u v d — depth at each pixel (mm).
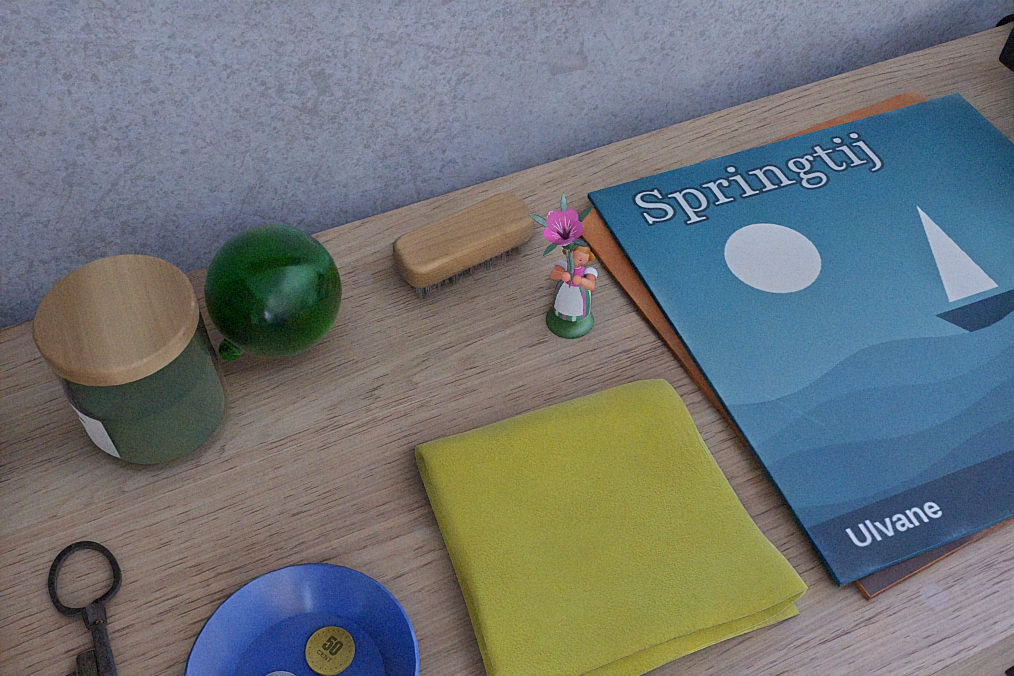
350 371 602
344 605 496
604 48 734
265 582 490
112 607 506
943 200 686
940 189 693
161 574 518
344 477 555
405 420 580
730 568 507
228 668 477
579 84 750
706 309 622
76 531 533
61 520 537
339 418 580
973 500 537
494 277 651
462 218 637
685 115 827
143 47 581
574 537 521
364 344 615
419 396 590
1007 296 631
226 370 602
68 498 546
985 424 569
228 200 689
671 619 486
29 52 555
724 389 583
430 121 714
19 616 503
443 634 498
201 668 465
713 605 491
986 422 570
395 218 685
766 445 559
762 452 556
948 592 514
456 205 694
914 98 765
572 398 590
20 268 657
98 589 512
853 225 670
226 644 479
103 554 522
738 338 608
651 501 535
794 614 502
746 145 736
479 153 758
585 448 552
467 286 646
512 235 635
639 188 692
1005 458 554
